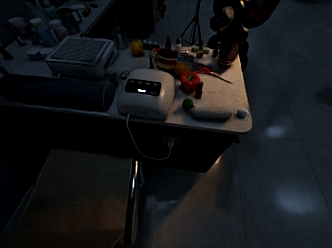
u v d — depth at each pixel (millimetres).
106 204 672
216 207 1075
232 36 1015
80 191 699
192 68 717
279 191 1136
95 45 702
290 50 2146
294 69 1918
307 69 1917
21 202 1020
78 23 918
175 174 1199
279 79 1816
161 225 1015
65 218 645
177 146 805
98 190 701
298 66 1950
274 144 1346
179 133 673
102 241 450
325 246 969
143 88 521
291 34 2383
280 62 1997
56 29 753
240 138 1377
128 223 470
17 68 726
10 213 971
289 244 971
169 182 1166
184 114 582
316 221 1039
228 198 1107
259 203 1091
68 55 658
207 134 656
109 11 1208
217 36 1094
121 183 718
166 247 954
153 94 510
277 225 1022
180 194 1120
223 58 680
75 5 1110
